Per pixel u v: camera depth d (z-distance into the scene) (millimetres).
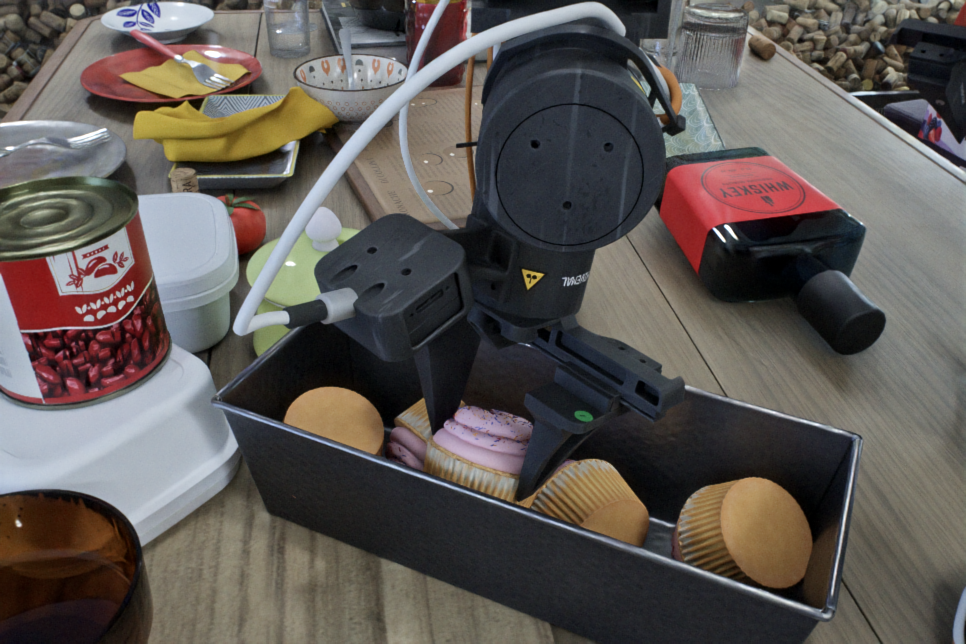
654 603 401
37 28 1638
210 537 493
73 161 890
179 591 461
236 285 718
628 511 447
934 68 614
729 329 685
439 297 334
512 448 431
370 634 443
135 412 467
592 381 378
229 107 1011
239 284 719
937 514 527
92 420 463
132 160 915
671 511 507
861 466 560
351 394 498
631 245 794
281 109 915
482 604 460
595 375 381
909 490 543
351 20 1265
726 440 475
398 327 321
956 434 588
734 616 382
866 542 507
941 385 633
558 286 378
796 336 680
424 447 481
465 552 442
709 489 452
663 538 501
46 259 425
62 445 446
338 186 877
